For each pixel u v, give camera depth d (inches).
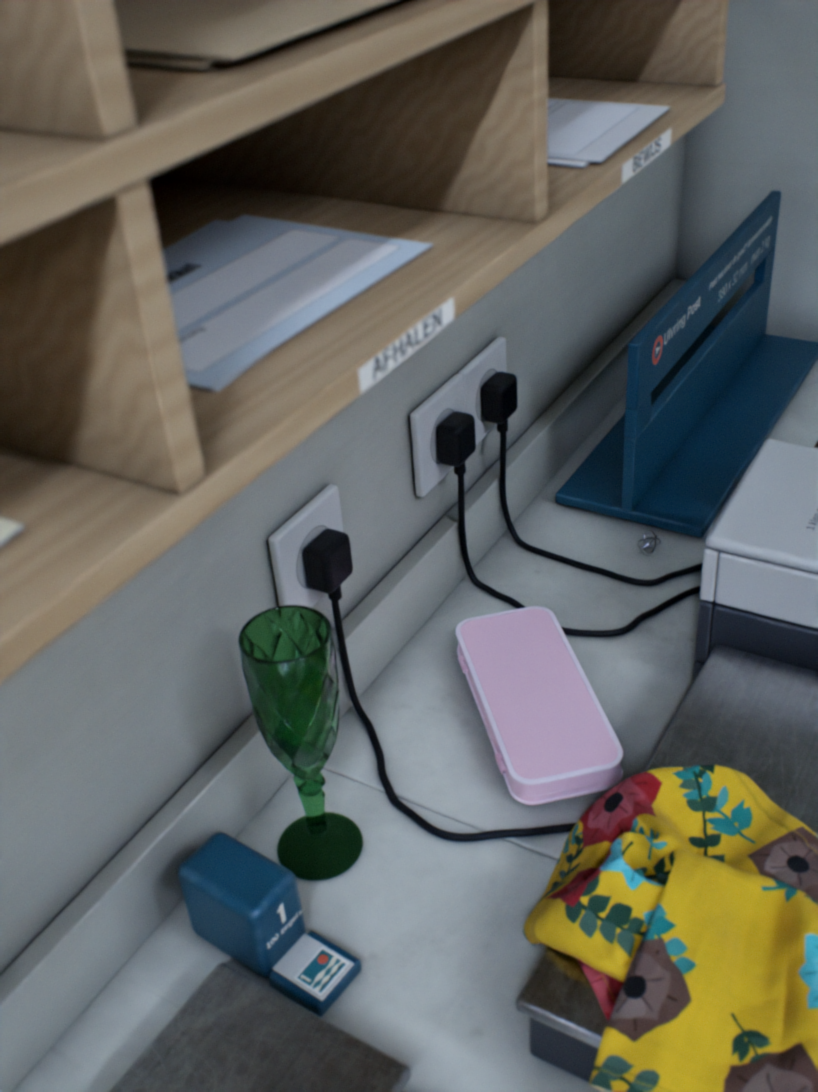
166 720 31.64
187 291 18.83
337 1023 29.48
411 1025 29.30
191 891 30.43
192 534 30.68
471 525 44.04
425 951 31.06
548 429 48.46
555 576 44.39
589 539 46.25
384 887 32.88
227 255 20.06
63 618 12.39
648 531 45.30
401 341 17.16
